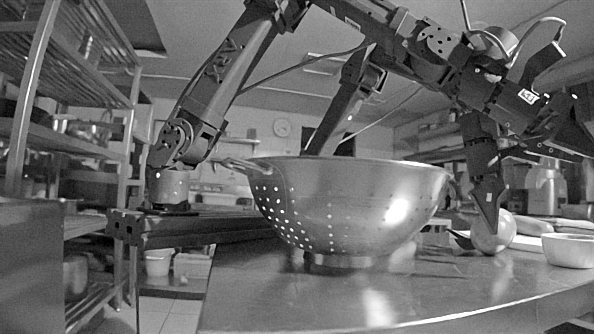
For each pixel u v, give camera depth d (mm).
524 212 2224
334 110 675
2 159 3233
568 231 538
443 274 314
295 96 3937
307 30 2252
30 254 559
